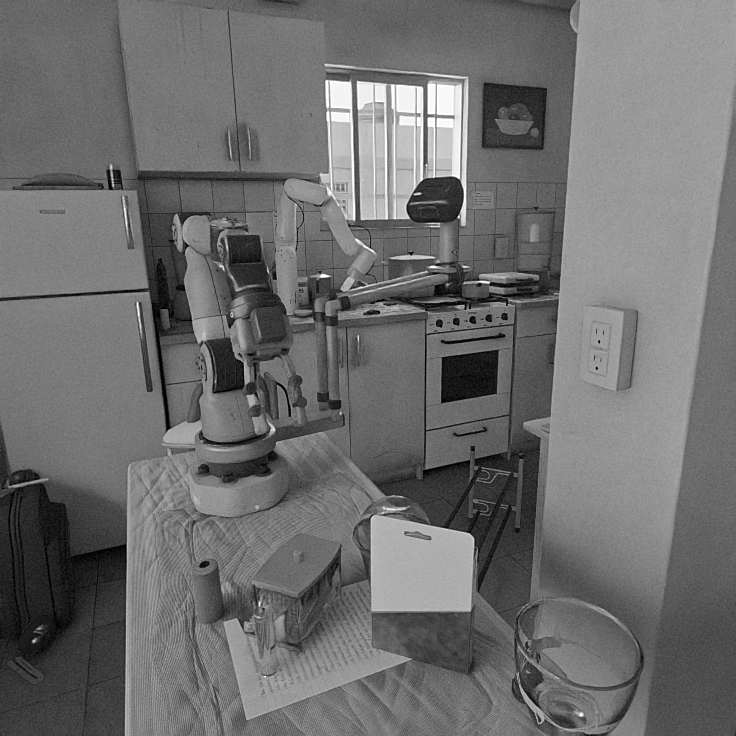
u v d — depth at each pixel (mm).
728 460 755
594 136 779
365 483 858
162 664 510
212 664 509
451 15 2832
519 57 3043
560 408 912
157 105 2135
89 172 2352
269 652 485
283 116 2332
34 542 1683
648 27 681
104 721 1440
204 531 732
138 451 2106
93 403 2002
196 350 2139
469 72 2945
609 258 781
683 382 696
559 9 3074
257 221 2677
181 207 2526
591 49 765
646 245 722
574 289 850
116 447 2070
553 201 3358
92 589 1970
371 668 500
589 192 800
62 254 1853
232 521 755
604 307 777
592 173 790
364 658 512
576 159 815
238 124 2268
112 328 1969
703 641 840
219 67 2191
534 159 3237
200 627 556
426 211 847
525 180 3246
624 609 835
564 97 3221
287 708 461
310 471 905
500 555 2114
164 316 2150
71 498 2048
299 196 2292
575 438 888
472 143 3050
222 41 2174
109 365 1993
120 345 1993
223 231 655
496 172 3155
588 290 824
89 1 2215
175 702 469
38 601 1728
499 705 459
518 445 3014
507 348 2766
